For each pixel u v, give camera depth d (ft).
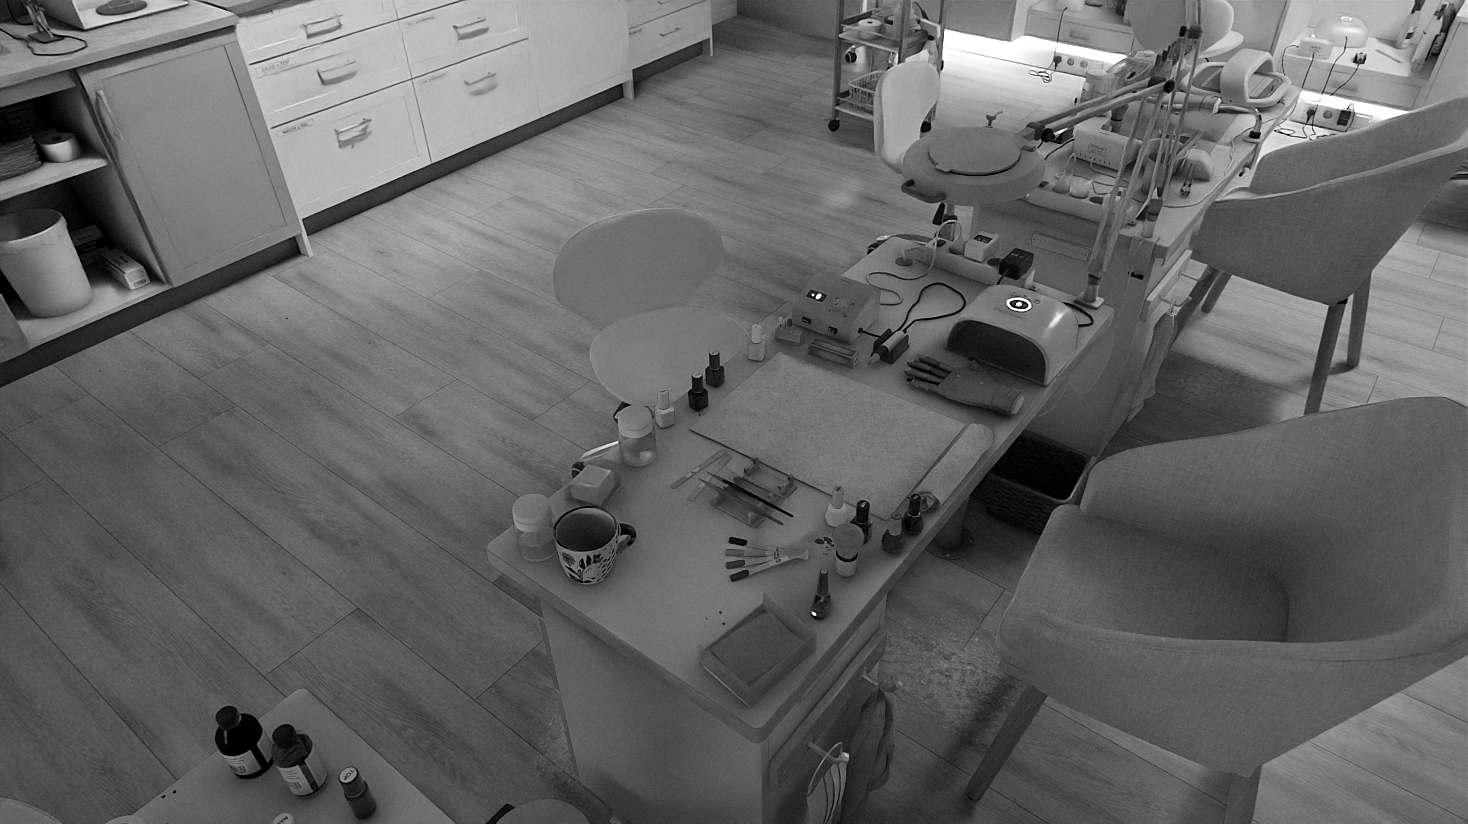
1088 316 6.199
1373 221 7.747
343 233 12.486
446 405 9.604
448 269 11.719
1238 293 11.033
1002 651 5.420
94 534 8.259
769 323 10.683
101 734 6.723
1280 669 4.074
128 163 9.929
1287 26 14.106
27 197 10.855
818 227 12.430
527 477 8.750
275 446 9.144
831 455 5.156
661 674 4.149
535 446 9.089
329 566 7.931
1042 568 5.752
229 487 8.702
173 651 7.275
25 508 8.525
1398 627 4.150
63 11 9.847
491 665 7.133
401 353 10.328
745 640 4.147
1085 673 4.943
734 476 4.946
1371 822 6.093
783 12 18.782
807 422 5.380
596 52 14.998
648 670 4.212
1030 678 5.422
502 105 13.922
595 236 7.857
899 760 6.479
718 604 4.386
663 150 14.406
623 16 15.156
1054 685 5.245
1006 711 6.764
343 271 11.718
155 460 9.009
